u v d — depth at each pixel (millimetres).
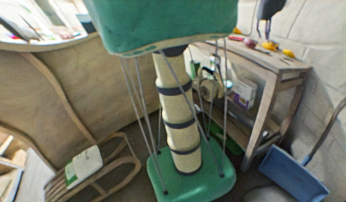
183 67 443
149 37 225
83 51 656
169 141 777
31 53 545
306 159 783
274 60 462
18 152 1543
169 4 166
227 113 1129
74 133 1175
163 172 987
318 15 418
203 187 916
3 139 1407
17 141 1569
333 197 793
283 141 1096
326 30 415
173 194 913
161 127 1421
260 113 671
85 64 764
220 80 955
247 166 1057
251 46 493
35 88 638
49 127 929
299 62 499
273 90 527
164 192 897
